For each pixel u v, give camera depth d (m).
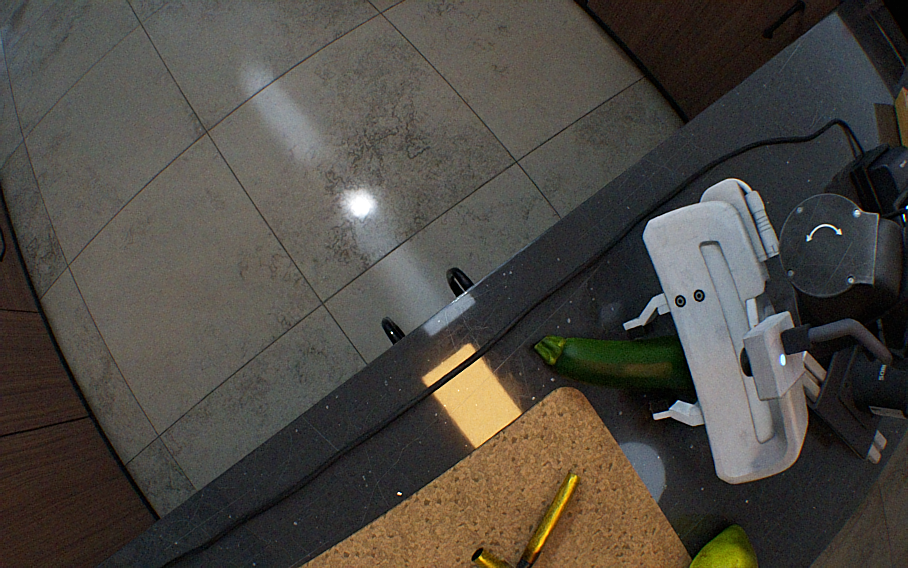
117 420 1.166
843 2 0.439
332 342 1.177
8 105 1.216
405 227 1.189
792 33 0.609
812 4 0.514
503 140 1.199
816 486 0.371
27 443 0.778
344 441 0.375
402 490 0.373
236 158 1.198
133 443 1.164
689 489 0.372
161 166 1.198
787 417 0.240
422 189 1.193
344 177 1.195
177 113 1.206
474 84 1.207
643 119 1.204
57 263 1.187
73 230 1.191
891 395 0.276
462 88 1.206
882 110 0.392
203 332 1.178
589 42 1.215
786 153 0.387
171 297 1.182
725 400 0.284
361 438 0.370
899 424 0.373
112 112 1.208
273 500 0.368
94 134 1.205
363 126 1.201
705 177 0.385
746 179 0.385
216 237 1.189
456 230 1.189
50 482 0.781
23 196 1.198
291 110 1.204
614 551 0.366
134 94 1.210
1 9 1.245
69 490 0.826
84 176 1.199
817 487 0.371
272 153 1.198
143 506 1.046
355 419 0.376
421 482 0.373
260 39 1.215
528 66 1.210
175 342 1.177
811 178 0.386
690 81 0.993
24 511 0.654
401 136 1.200
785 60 0.392
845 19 0.399
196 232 1.189
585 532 0.367
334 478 0.373
